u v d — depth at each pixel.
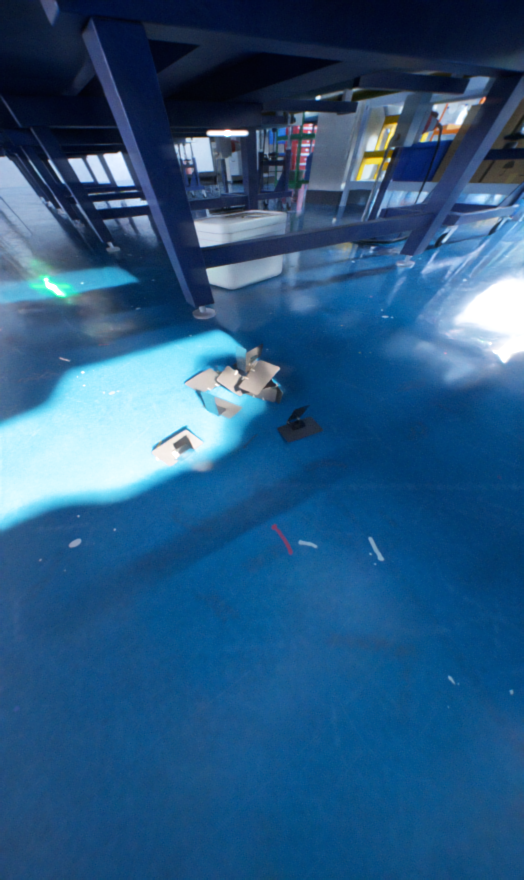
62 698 0.209
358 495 0.325
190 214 0.464
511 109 0.589
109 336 0.656
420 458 0.362
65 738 0.194
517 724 0.192
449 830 0.163
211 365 0.546
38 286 0.961
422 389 0.467
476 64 0.472
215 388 0.490
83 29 0.286
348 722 0.195
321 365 0.532
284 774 0.180
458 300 0.742
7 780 0.182
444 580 0.258
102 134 1.598
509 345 0.563
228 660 0.222
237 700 0.205
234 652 0.225
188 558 0.280
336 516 0.307
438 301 0.742
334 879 0.153
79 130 1.542
